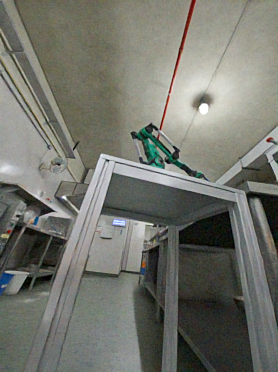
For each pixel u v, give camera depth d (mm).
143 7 1614
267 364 263
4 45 1661
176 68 1988
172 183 403
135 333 1160
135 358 847
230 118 2816
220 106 2625
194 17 1647
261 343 283
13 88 1916
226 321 1027
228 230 1098
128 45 1966
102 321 1314
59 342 199
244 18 1599
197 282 1707
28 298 1653
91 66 2248
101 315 1450
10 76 1812
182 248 1894
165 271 1741
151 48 1973
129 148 3912
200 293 1651
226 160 3933
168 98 2388
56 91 2670
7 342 830
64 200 3604
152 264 2901
